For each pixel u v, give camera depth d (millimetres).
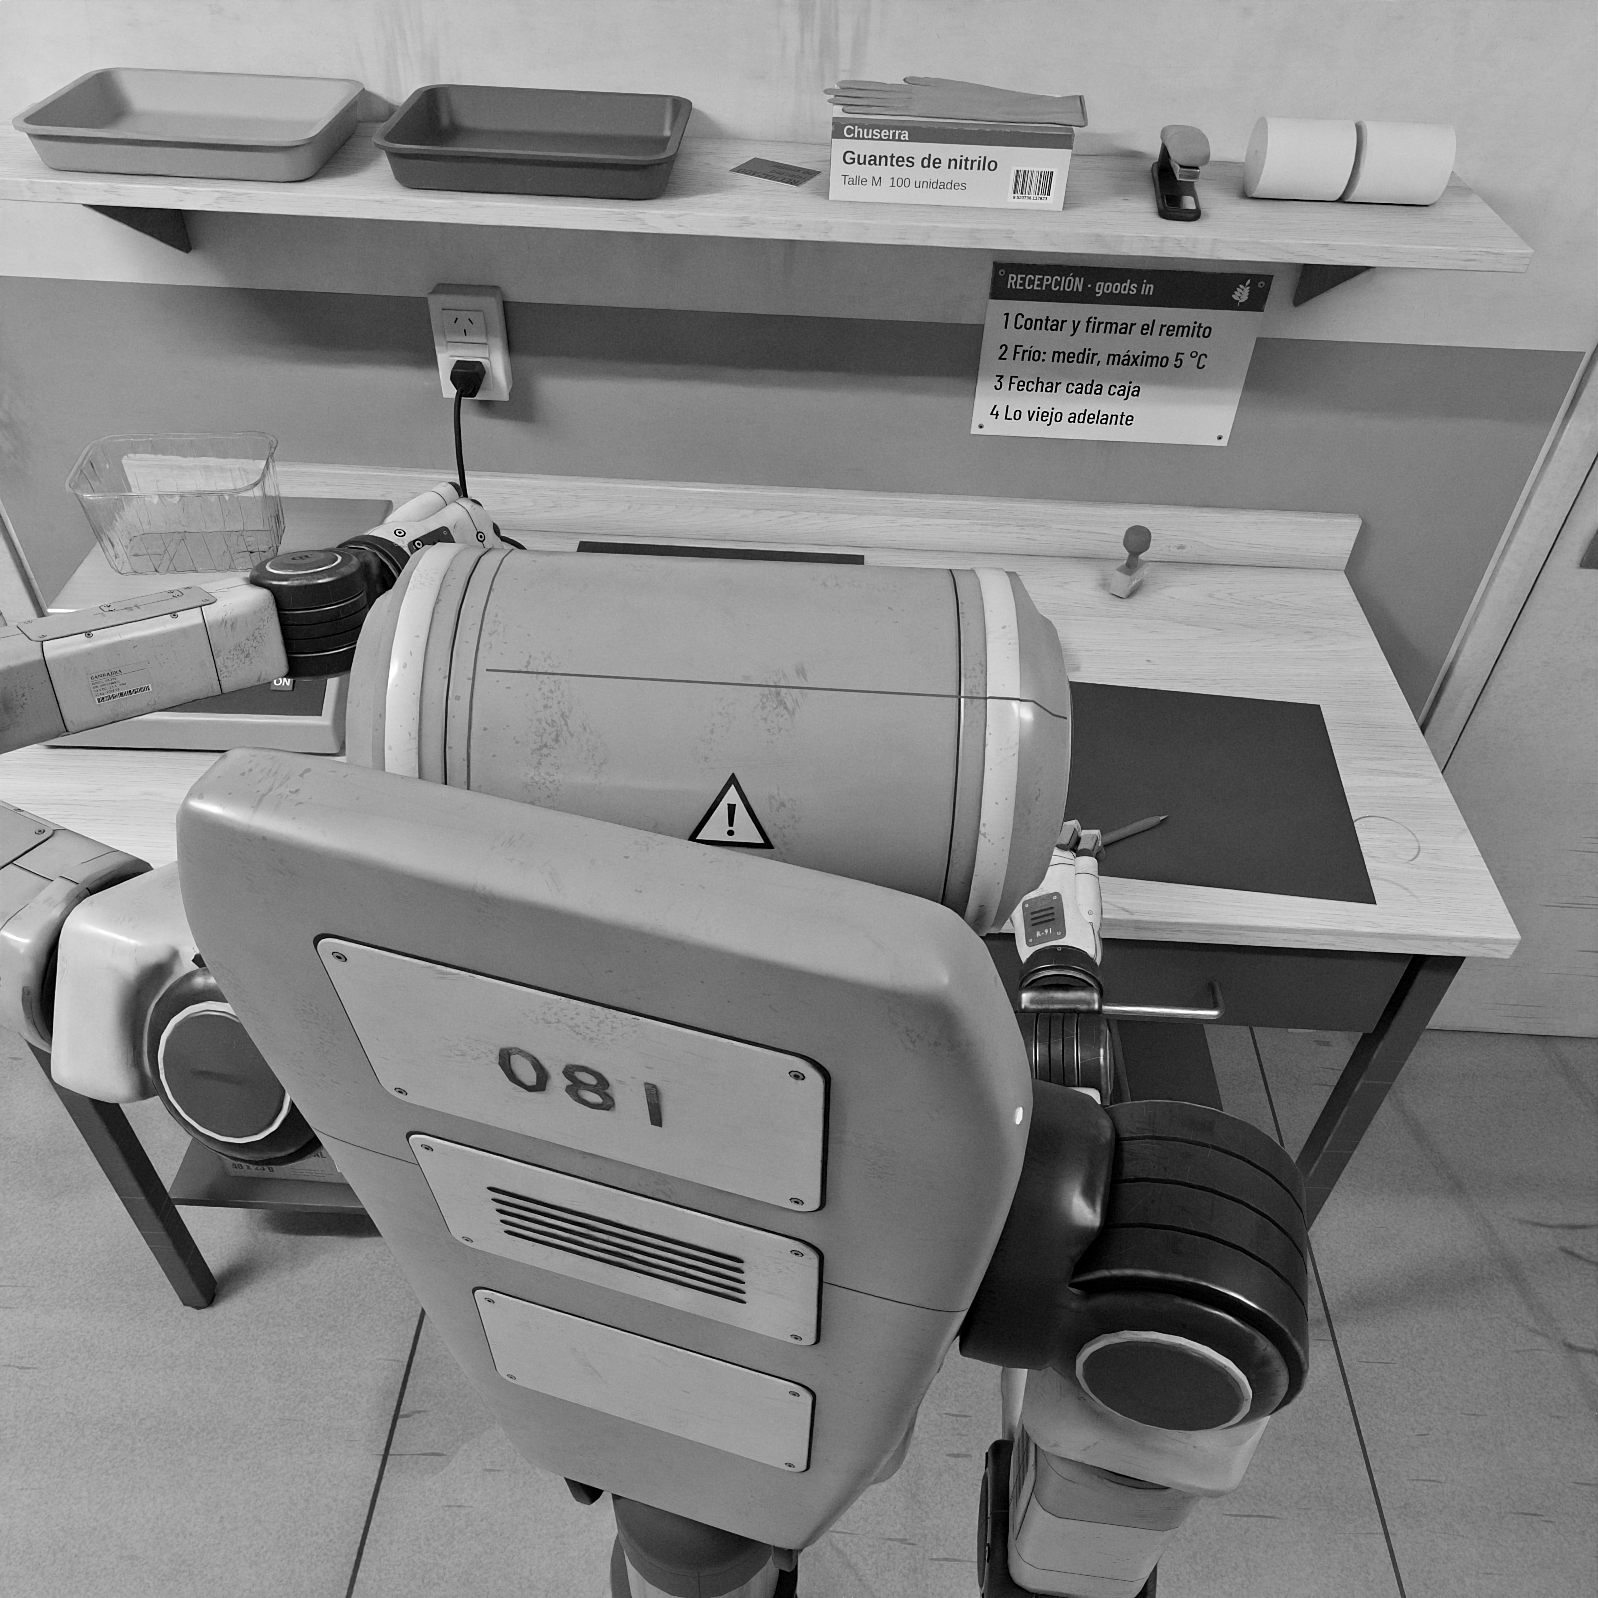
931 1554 1635
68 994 566
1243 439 1535
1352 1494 1704
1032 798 417
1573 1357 1848
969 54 1277
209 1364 1779
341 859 318
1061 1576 691
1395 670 1748
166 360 1522
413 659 414
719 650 418
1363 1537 1667
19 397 1561
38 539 1694
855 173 1191
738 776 414
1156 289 1419
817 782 414
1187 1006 1286
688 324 1468
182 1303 1820
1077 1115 515
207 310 1480
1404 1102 2154
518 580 433
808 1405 513
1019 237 1176
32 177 1180
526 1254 487
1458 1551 1659
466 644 417
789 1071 331
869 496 1586
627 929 304
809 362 1492
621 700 413
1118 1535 630
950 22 1260
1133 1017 1300
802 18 1262
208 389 1544
